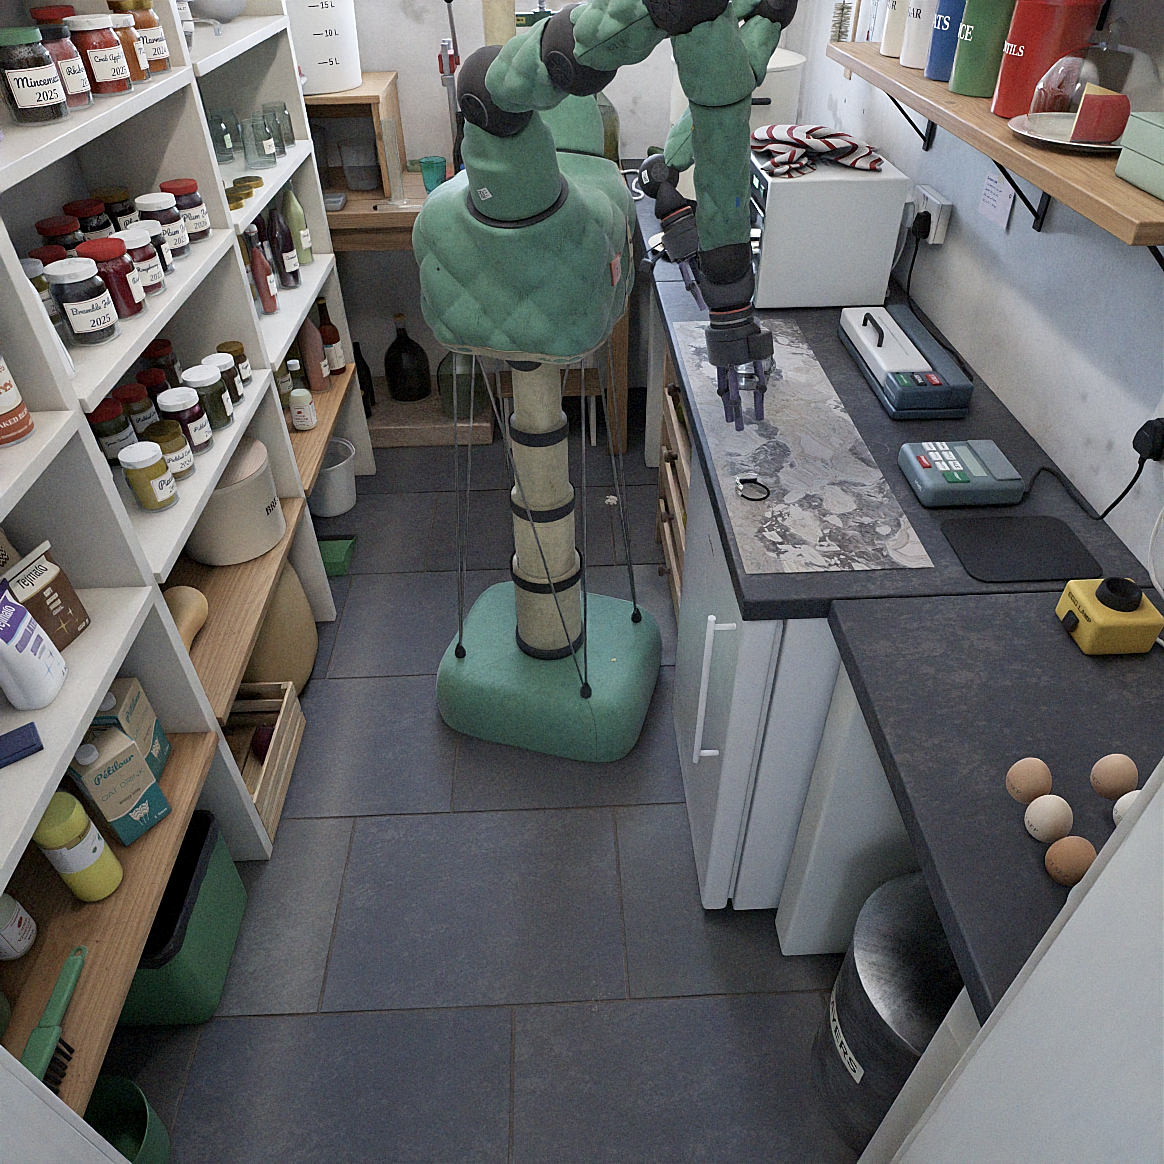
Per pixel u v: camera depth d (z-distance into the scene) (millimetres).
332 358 2711
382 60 2808
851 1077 1340
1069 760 965
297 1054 1576
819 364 1742
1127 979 533
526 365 1625
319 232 2552
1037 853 874
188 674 1521
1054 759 966
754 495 1379
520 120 1223
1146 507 1232
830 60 2532
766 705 1365
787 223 1836
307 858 1895
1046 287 1463
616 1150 1451
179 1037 1600
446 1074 1548
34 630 1156
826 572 1229
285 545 2056
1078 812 911
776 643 1277
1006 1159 694
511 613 2245
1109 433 1312
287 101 2325
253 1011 1637
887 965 1240
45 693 1169
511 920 1778
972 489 1324
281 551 2037
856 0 2138
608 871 1863
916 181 1973
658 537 2761
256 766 2083
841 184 1789
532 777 2060
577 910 1794
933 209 1810
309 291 2356
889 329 1718
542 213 1339
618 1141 1462
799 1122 1480
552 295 1407
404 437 3222
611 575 2648
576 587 2023
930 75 1493
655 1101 1510
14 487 1036
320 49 2452
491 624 2213
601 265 1411
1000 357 1631
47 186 1595
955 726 1006
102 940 1291
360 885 1843
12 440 1099
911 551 1262
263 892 1832
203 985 1574
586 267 1389
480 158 1262
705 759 1636
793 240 1860
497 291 1425
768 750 1419
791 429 1540
